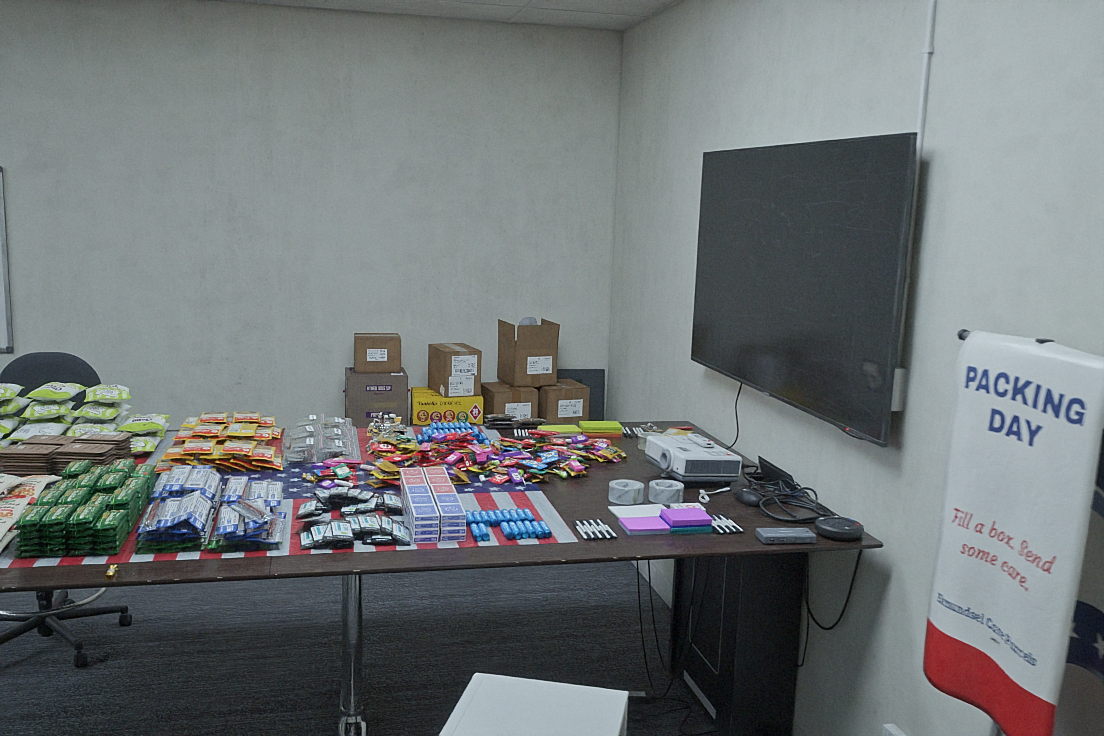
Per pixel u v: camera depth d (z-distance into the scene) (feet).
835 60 10.104
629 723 11.561
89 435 10.360
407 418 16.261
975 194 7.963
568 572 16.156
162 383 16.458
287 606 14.463
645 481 10.758
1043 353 6.428
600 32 17.032
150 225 15.983
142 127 15.700
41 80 15.266
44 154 15.458
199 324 16.422
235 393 16.750
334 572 7.922
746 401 12.262
